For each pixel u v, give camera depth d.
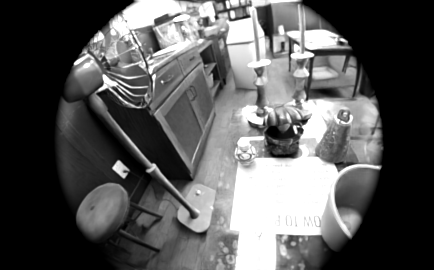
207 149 1.319
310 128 0.354
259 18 3.435
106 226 0.504
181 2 1.768
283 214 0.230
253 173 0.302
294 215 0.224
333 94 1.470
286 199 0.247
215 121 1.625
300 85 0.342
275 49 2.842
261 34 1.643
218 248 0.217
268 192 0.265
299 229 0.207
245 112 0.477
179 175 1.085
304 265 0.169
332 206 0.133
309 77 1.286
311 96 1.536
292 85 1.815
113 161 0.894
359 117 0.336
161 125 0.736
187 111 1.027
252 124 0.405
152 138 0.823
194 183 1.081
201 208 0.878
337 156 0.253
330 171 0.260
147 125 0.751
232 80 2.413
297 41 1.374
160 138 0.809
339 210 0.196
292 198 0.245
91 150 0.755
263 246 0.204
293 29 2.594
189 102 1.062
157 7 1.294
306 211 0.223
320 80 1.423
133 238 0.636
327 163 0.273
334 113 0.371
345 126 0.220
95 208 0.560
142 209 0.781
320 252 0.175
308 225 0.207
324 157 0.271
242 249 0.208
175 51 0.910
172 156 0.917
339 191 0.175
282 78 2.034
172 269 0.692
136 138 0.852
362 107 0.359
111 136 0.888
